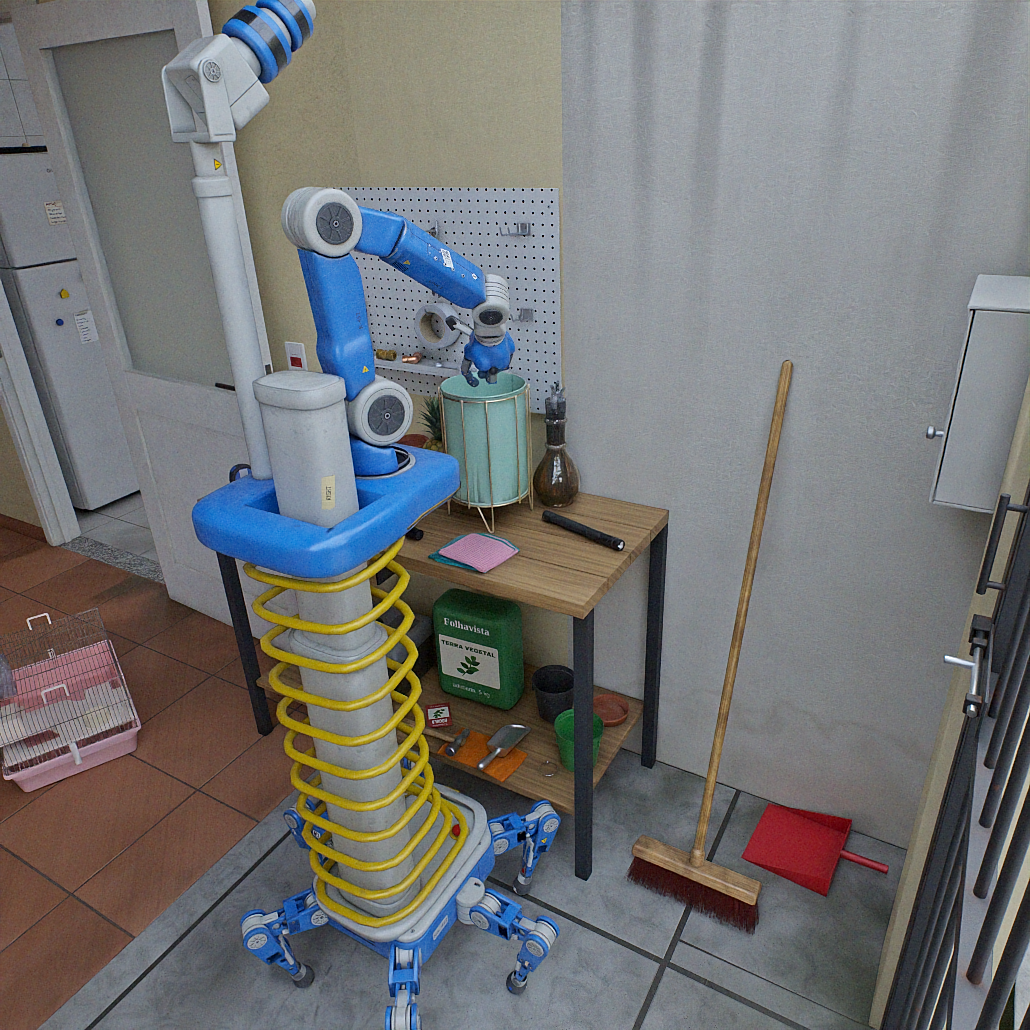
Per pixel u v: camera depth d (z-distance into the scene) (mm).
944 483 1378
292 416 1196
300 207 1171
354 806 1453
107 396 4027
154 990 1824
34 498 3724
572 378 2026
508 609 2190
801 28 1480
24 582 3524
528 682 2419
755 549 1793
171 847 2186
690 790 2303
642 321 1870
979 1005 721
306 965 1819
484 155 1902
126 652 3020
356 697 1402
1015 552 1078
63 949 1923
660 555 2056
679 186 1704
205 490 2867
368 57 1951
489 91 1832
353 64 1980
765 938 1883
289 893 2041
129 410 2930
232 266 1231
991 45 1354
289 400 1180
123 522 4034
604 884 2031
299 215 1171
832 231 1591
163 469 2977
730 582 2035
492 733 2223
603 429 2041
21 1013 1786
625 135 1718
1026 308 1216
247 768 2446
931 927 1241
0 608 3335
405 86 1933
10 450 3677
